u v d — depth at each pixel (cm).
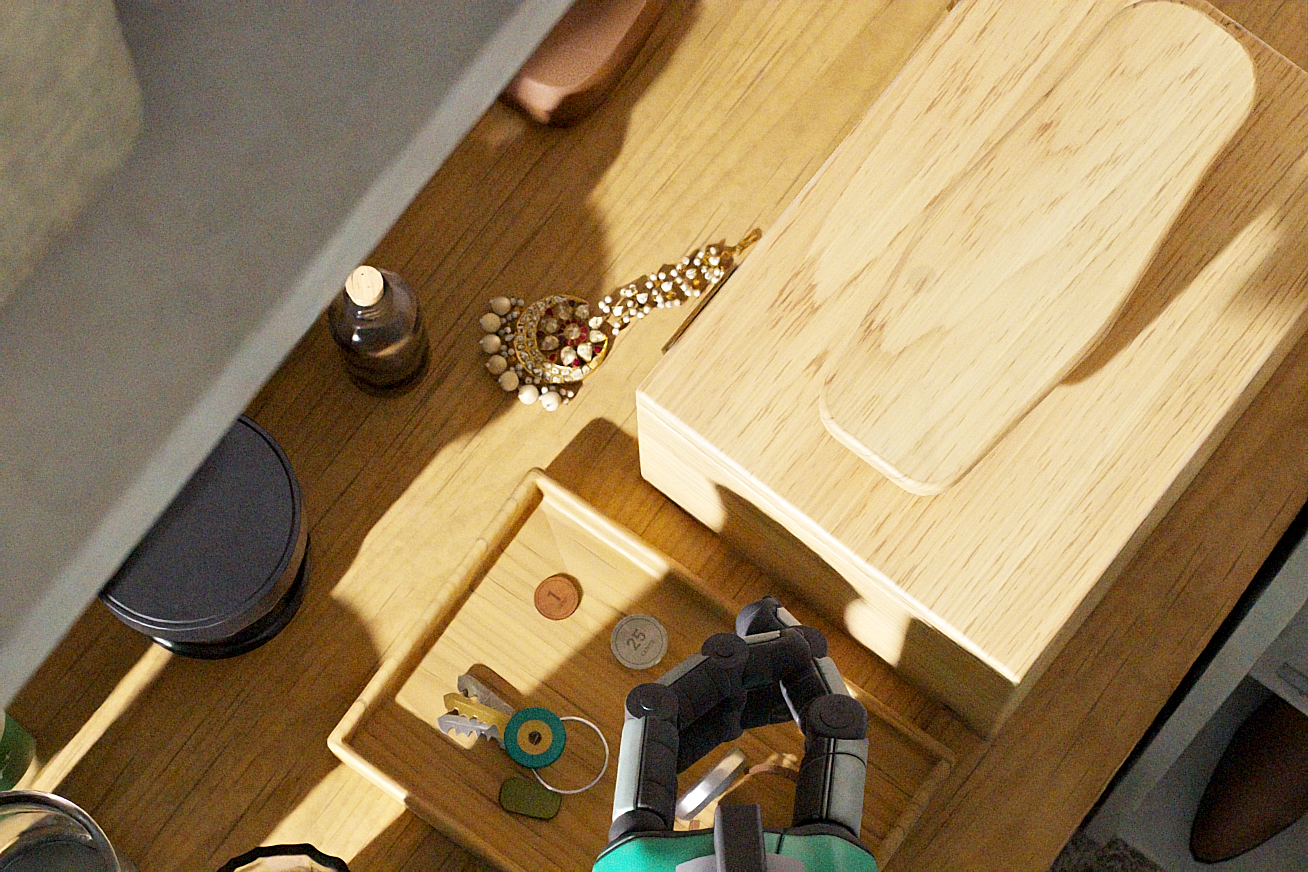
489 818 129.5
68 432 42.9
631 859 96.4
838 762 100.7
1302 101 123.8
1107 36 120.2
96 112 41.6
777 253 122.8
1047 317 117.1
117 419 42.9
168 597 122.9
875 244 122.8
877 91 138.3
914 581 118.9
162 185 43.9
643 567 132.2
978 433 115.9
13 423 43.0
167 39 44.5
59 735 131.5
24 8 37.7
